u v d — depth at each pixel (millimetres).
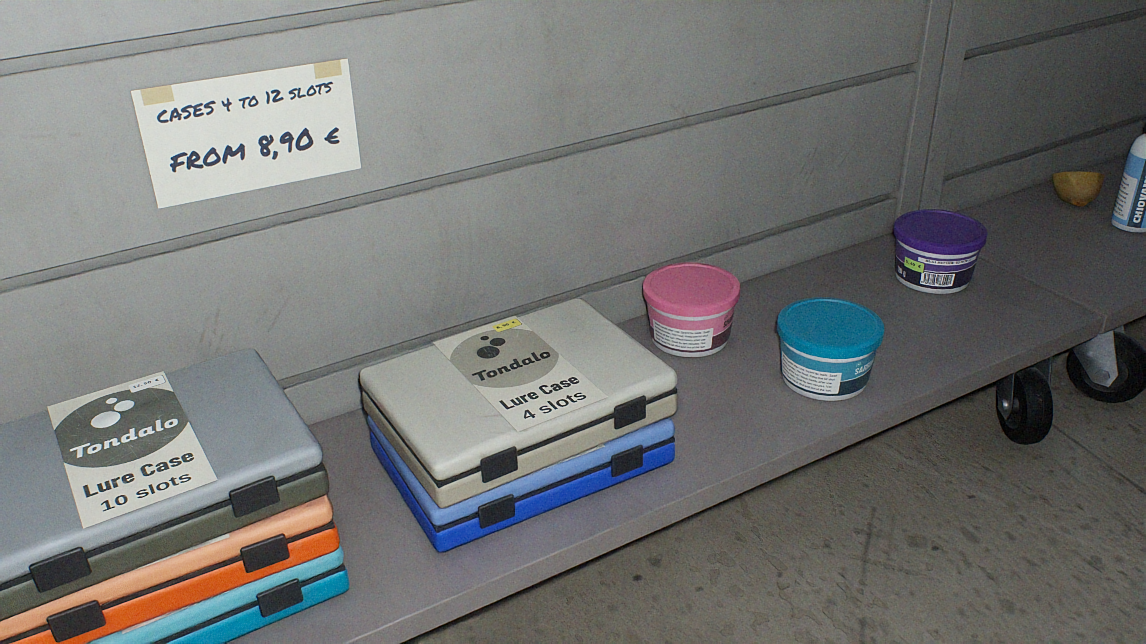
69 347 721
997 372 909
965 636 800
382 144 774
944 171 1126
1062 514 917
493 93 804
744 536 905
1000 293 1008
